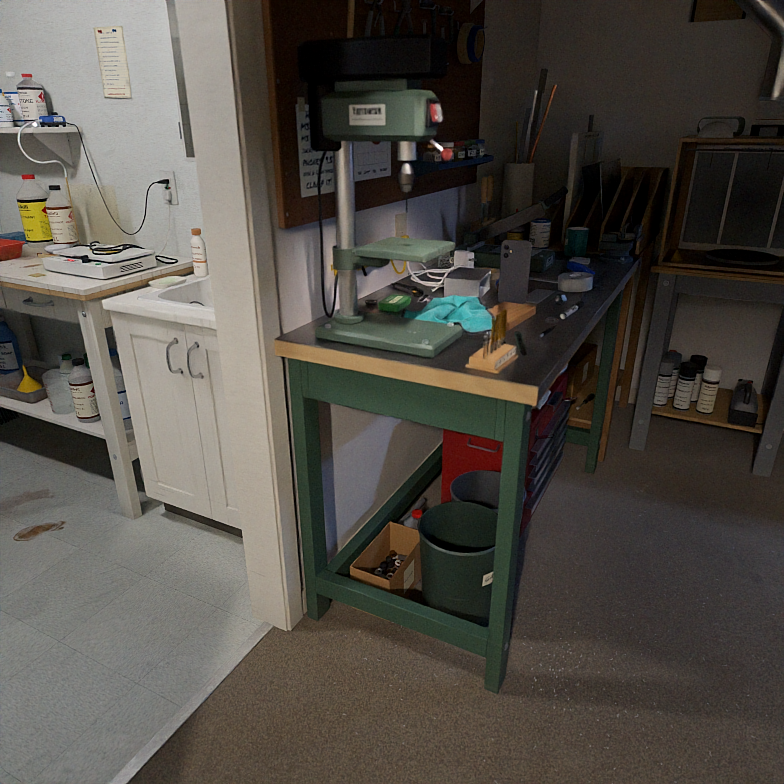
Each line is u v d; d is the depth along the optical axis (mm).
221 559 2052
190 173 2156
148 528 2210
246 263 1337
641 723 1488
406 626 1629
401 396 1365
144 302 1878
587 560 2035
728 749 1425
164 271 2123
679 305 2876
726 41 2442
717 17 2478
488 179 2282
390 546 2023
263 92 1269
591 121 2490
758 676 1610
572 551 2078
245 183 1269
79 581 1959
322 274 1459
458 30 1961
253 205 1290
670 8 2486
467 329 1466
